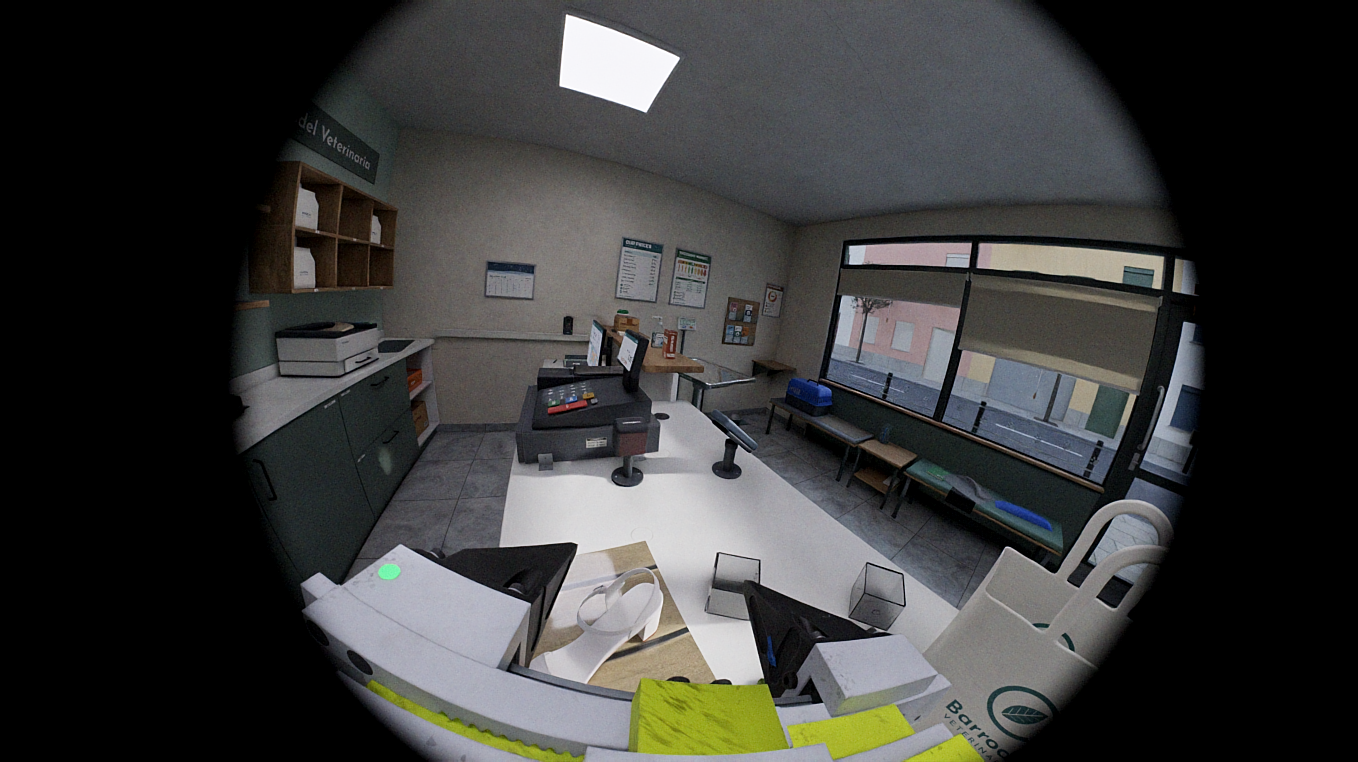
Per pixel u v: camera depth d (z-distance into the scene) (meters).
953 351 1.992
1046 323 1.333
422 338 1.783
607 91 1.233
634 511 0.601
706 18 0.764
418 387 1.699
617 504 0.613
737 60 0.995
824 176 2.032
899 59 0.767
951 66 0.693
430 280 1.725
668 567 0.465
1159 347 0.726
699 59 1.011
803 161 1.873
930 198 1.862
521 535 0.452
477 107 1.251
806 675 0.062
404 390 1.389
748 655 0.315
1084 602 0.099
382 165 1.179
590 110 1.453
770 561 0.509
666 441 0.967
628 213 2.454
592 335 1.786
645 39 0.863
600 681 0.247
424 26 0.543
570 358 2.481
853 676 0.054
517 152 1.801
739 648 0.325
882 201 2.194
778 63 0.976
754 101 1.293
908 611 0.381
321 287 0.783
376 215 1.190
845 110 1.206
